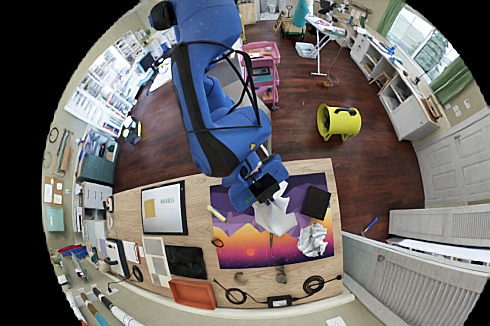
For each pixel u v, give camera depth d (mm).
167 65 791
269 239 566
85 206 771
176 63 105
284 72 1717
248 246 563
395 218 1326
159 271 538
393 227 1340
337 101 1648
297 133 1576
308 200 539
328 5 852
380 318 275
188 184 595
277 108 1620
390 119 1635
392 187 1501
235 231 570
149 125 1633
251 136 236
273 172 416
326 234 567
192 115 157
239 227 572
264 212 517
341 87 1691
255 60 829
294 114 1609
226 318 465
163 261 547
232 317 469
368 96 1685
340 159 1540
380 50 1011
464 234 293
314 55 1748
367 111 1640
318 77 1710
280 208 554
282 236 568
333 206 582
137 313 289
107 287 324
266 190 324
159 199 577
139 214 576
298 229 571
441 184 1074
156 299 467
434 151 1129
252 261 555
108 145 1400
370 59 1367
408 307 226
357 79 1737
